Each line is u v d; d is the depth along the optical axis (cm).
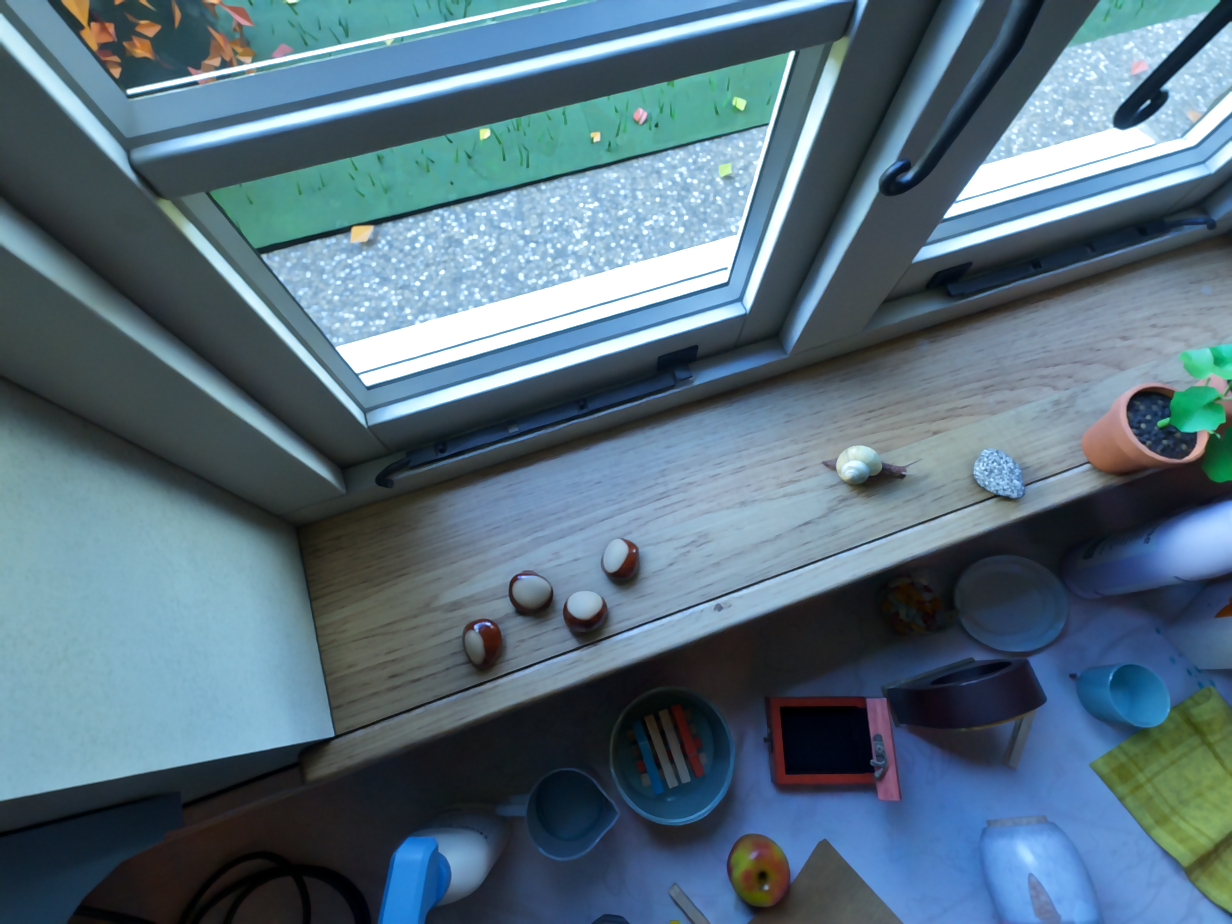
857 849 66.9
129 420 33.3
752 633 74.0
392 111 25.9
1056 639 74.8
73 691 26.3
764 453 57.2
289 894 64.1
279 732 41.0
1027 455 58.0
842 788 68.8
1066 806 68.9
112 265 27.4
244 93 24.7
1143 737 71.2
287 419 42.9
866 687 72.4
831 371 60.2
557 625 51.7
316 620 51.2
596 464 56.4
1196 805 68.8
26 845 31.5
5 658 23.8
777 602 52.8
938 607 72.9
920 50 31.3
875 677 72.8
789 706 69.0
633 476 56.1
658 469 56.4
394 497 54.8
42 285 24.2
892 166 29.7
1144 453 51.6
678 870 65.8
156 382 31.3
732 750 63.5
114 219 25.5
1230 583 74.0
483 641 49.0
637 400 54.8
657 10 27.1
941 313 60.0
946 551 78.0
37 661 25.1
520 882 65.0
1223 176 59.8
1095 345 62.1
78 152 22.7
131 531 33.0
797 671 72.7
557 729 69.9
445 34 25.7
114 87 23.3
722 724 64.8
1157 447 52.2
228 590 40.4
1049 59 32.2
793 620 74.6
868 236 42.1
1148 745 71.0
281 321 35.9
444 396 48.6
